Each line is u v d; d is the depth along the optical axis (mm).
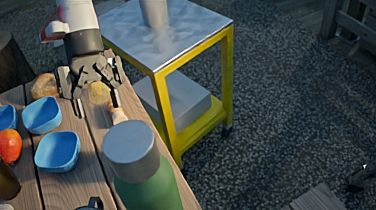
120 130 358
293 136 1556
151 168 354
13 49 1776
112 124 744
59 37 547
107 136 353
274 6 2465
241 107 1733
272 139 1559
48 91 798
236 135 1601
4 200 619
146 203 380
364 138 1491
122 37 1100
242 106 1737
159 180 382
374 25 1776
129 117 755
